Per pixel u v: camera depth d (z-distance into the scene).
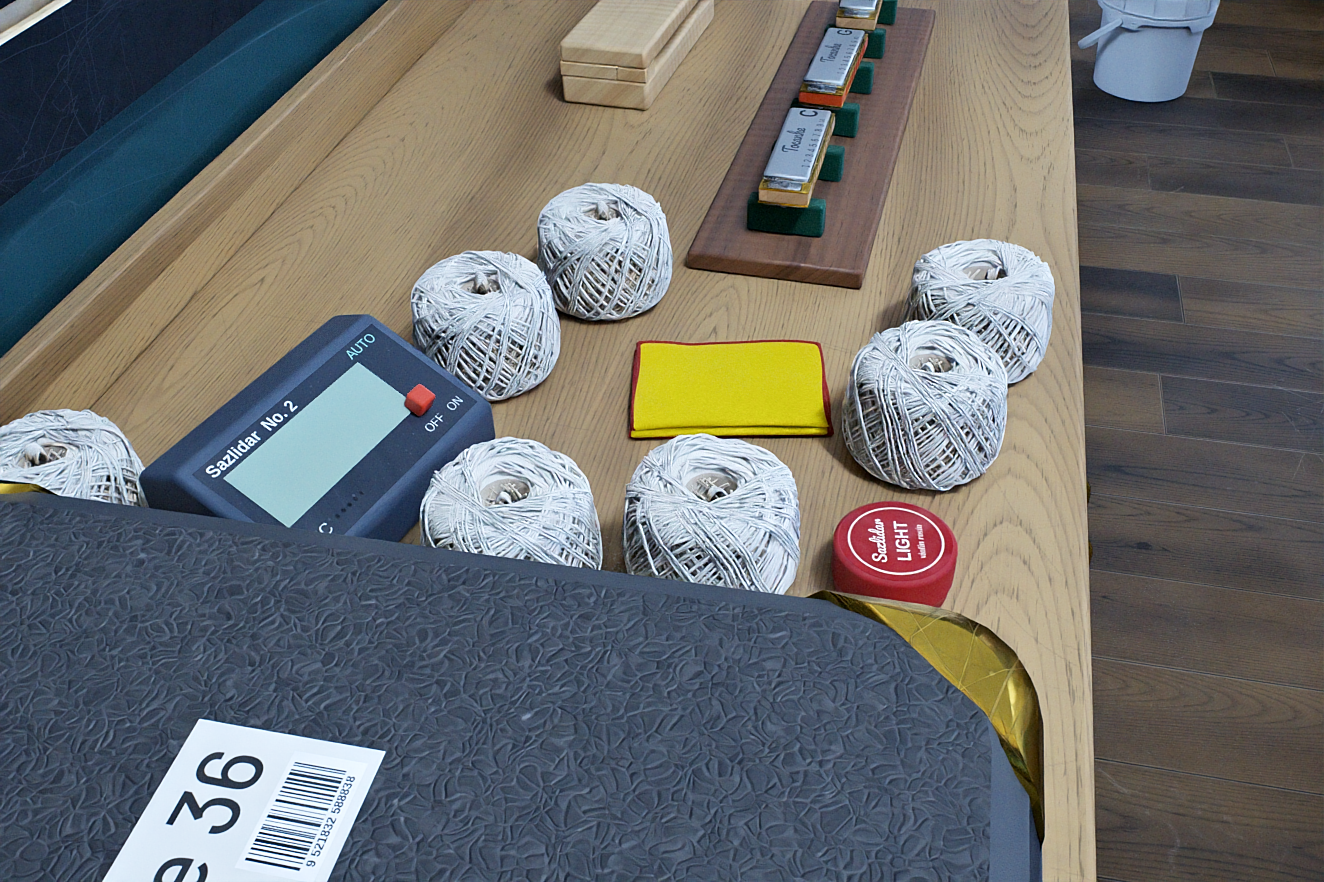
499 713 0.278
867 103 0.847
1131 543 1.737
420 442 0.551
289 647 0.295
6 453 0.519
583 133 0.850
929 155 0.812
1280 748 1.465
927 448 0.541
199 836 0.255
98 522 0.330
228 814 0.259
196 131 0.743
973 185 0.780
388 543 0.326
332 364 0.557
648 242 0.652
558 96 0.897
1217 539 1.738
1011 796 0.260
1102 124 2.739
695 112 0.870
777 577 0.495
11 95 0.565
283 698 0.283
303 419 0.534
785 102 0.851
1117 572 1.695
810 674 0.284
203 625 0.301
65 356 0.602
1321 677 1.545
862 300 0.683
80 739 0.275
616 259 0.643
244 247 0.746
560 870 0.248
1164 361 2.061
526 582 0.309
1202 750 1.468
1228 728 1.491
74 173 0.642
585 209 0.669
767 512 0.480
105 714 0.281
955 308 0.592
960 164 0.801
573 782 0.264
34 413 0.541
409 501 0.539
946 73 0.911
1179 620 1.625
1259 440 1.899
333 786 0.264
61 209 0.636
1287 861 1.351
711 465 0.508
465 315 0.592
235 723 0.278
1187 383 2.014
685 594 0.305
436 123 0.869
